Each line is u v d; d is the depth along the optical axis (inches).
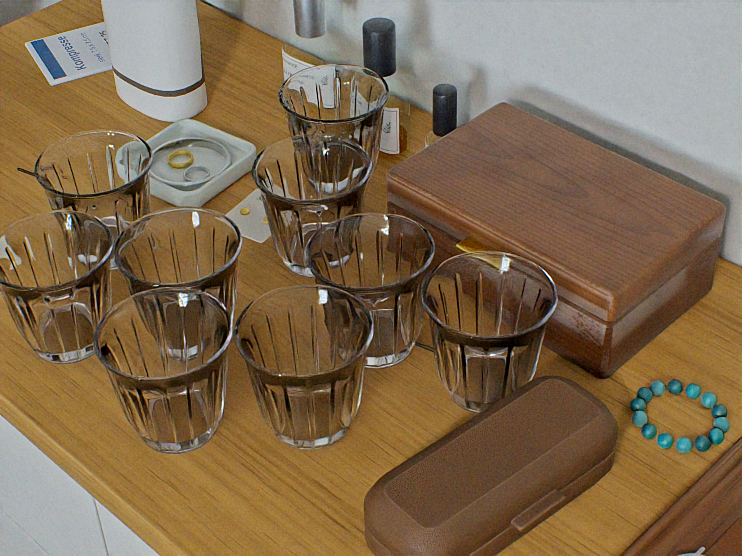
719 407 32.63
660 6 35.32
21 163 42.51
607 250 33.45
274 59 47.17
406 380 34.27
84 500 35.36
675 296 34.86
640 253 33.32
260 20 48.89
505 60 40.61
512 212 34.79
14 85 46.31
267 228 39.38
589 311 33.00
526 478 29.03
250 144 41.70
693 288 35.53
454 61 42.31
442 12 41.60
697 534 29.78
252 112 44.47
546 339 34.78
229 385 34.30
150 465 32.20
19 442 37.09
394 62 40.65
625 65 37.22
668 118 37.02
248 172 41.62
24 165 42.42
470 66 41.88
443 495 28.61
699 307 36.17
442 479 28.97
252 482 31.69
